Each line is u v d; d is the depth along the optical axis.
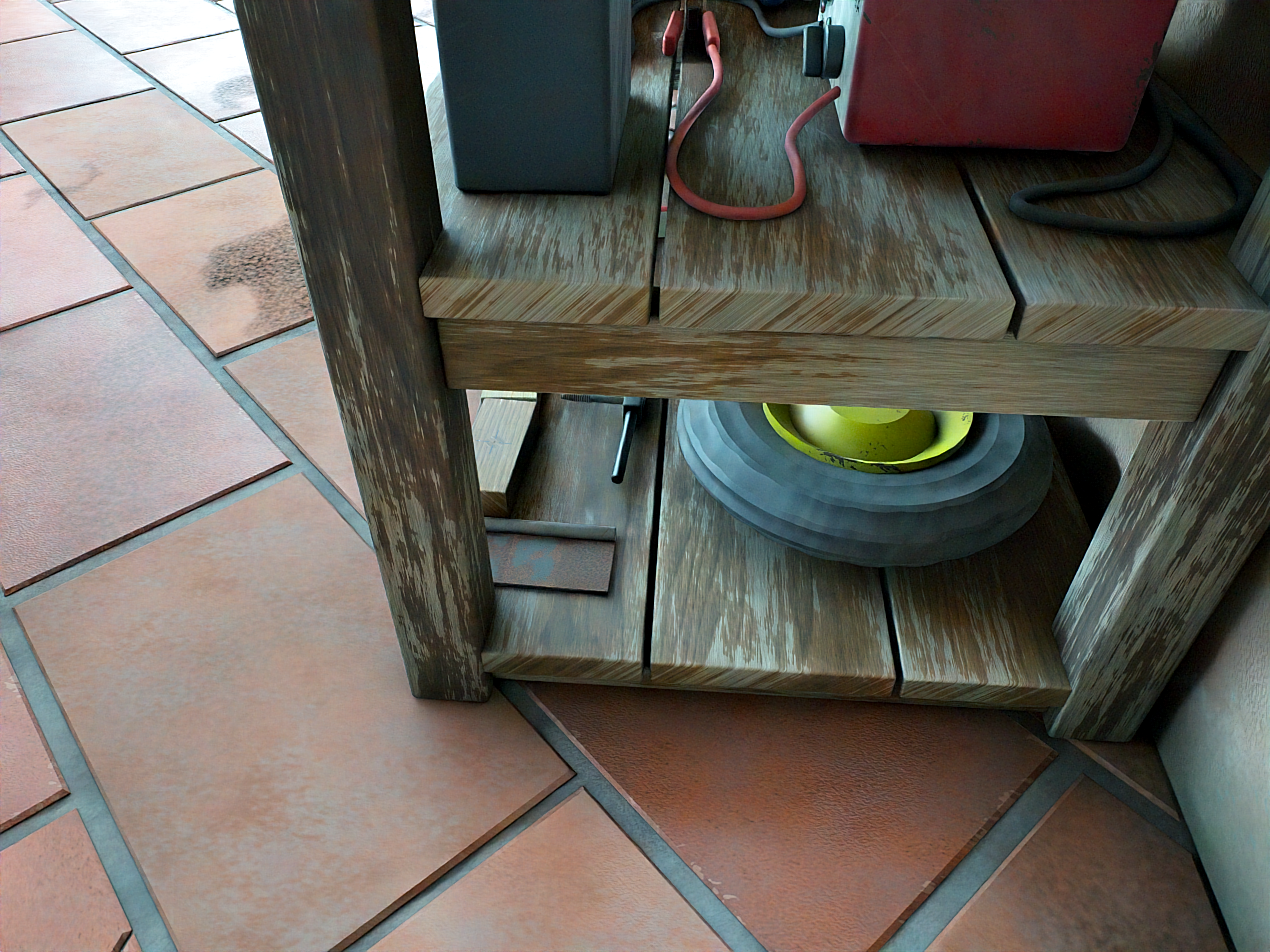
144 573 0.668
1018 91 0.452
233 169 1.171
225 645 0.621
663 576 0.600
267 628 0.631
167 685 0.597
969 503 0.568
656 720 0.579
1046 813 0.535
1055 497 0.655
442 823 0.528
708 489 0.608
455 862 0.513
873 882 0.504
